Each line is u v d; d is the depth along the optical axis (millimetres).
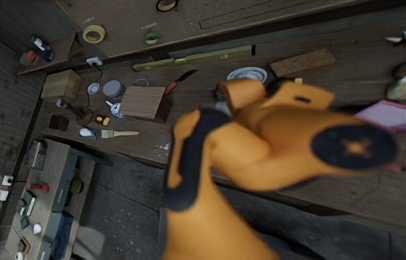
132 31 783
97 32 863
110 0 673
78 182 1545
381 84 462
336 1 458
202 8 588
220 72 732
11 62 1415
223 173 326
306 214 870
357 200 434
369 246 738
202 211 233
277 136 275
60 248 1415
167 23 686
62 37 1038
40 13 915
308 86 313
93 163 1555
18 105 1477
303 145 240
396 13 465
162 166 1041
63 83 1323
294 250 759
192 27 668
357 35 515
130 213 1461
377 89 464
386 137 207
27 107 1532
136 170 1543
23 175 1550
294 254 482
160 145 807
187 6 598
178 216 253
